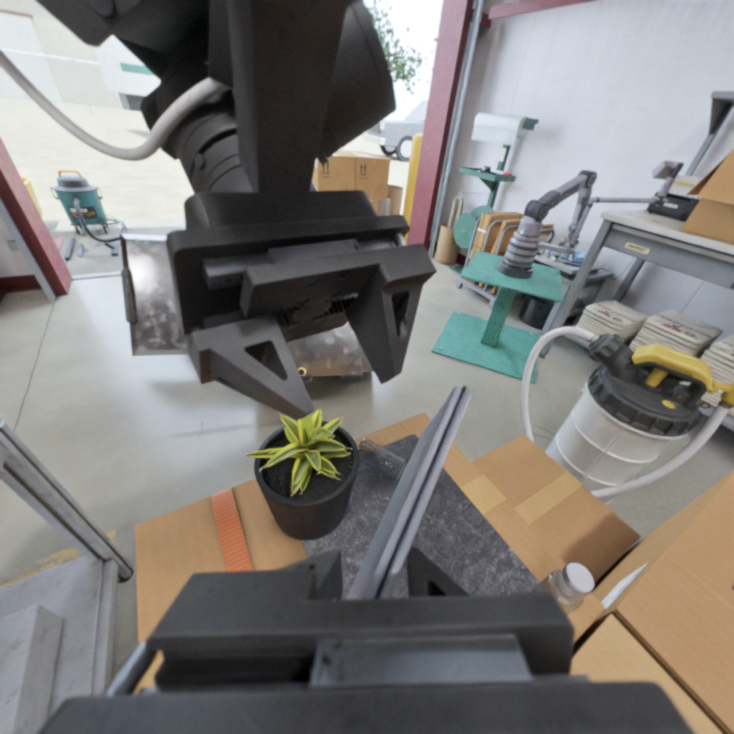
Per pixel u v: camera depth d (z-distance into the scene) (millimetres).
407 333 160
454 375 1923
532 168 2624
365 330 168
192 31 162
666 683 331
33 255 2007
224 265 118
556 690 54
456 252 3393
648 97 1937
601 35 2048
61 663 657
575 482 884
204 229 110
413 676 59
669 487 1432
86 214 2986
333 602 72
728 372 1519
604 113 2135
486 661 61
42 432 1337
